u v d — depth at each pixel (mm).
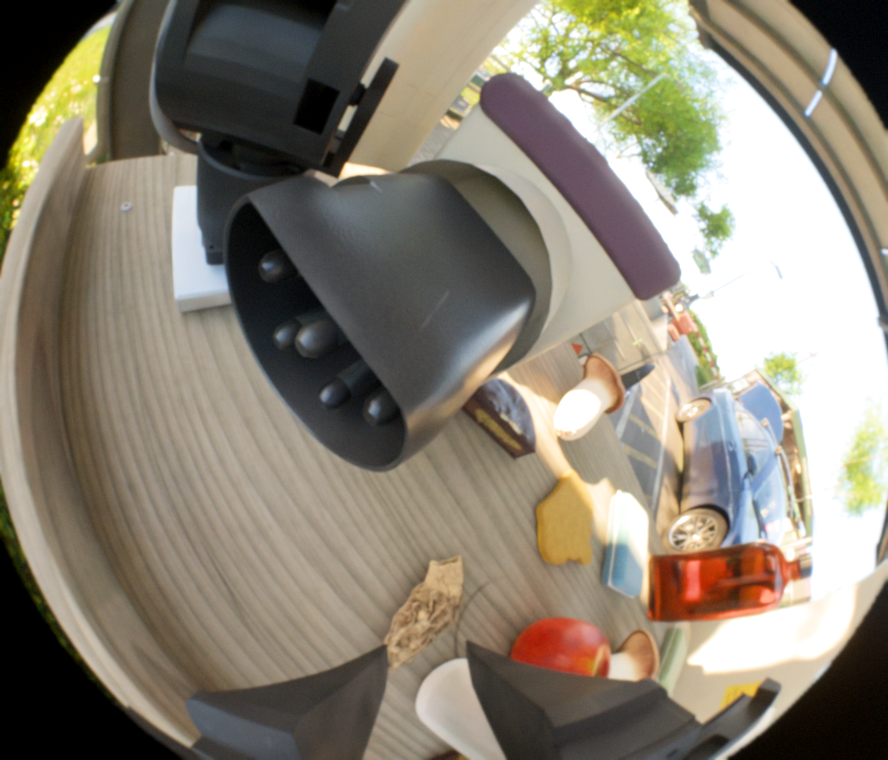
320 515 118
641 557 226
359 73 53
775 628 213
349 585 109
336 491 128
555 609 169
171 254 115
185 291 104
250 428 115
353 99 75
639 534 240
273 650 74
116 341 84
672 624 262
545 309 93
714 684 207
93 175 81
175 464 87
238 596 79
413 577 129
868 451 4276
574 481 231
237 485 101
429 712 77
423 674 101
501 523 179
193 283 108
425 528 147
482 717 65
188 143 73
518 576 166
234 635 68
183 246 109
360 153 479
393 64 67
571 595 184
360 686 50
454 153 81
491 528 172
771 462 2021
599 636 116
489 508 179
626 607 217
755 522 1681
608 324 1575
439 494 162
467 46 337
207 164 79
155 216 112
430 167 67
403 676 96
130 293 94
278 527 104
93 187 82
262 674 64
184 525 79
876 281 746
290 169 103
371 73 340
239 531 93
